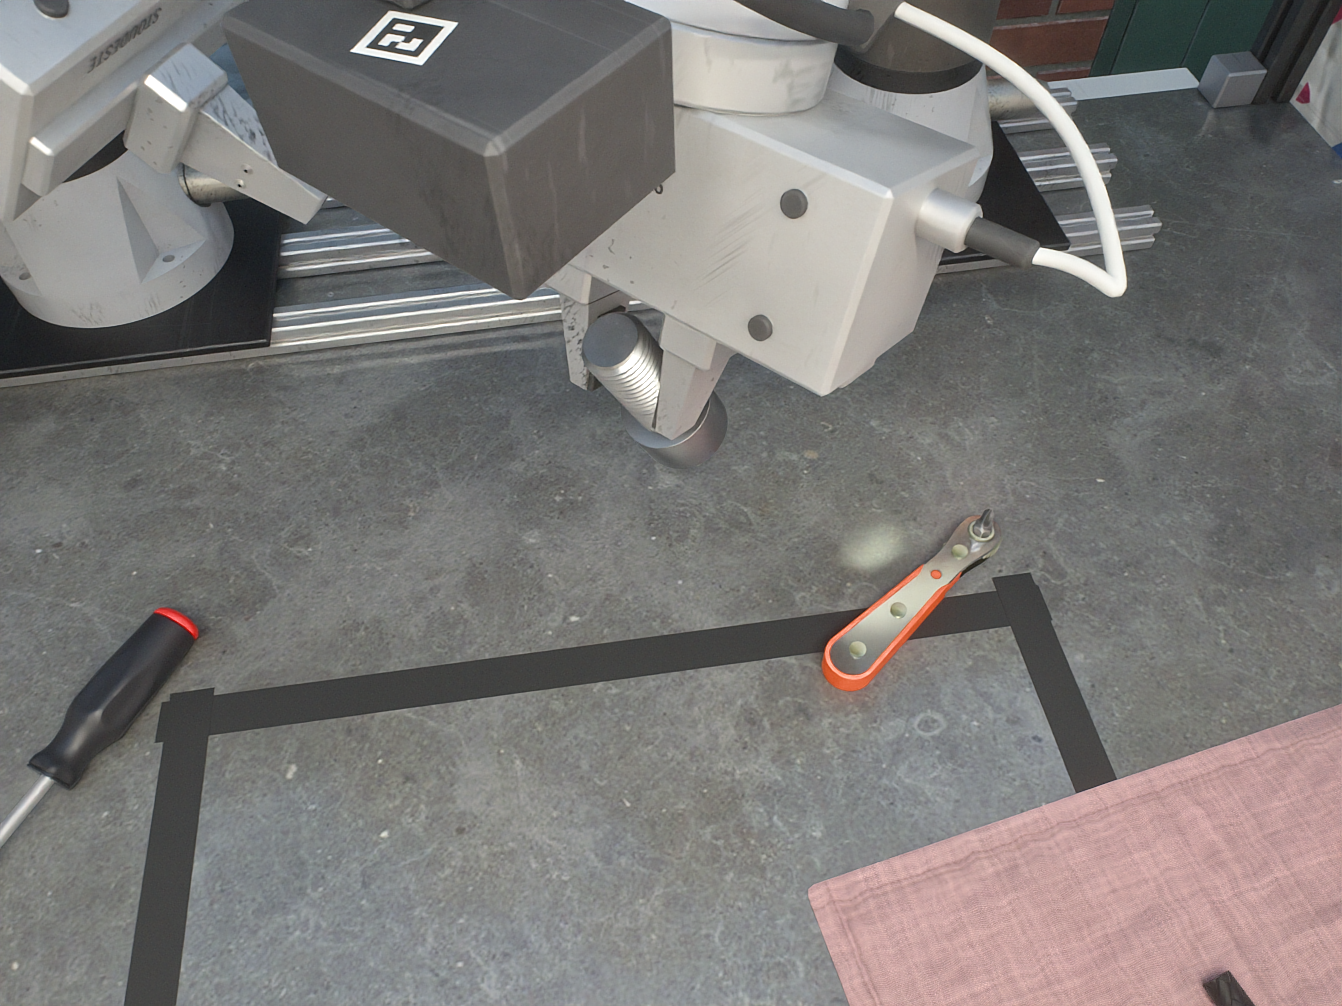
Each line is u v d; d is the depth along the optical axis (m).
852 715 0.451
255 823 0.425
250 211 0.622
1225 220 0.649
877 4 0.227
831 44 0.222
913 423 0.551
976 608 0.483
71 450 0.546
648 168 0.184
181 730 0.450
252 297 0.577
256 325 0.564
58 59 0.195
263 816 0.427
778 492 0.525
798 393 0.565
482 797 0.431
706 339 0.255
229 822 0.426
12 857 0.418
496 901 0.406
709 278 0.233
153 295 0.561
